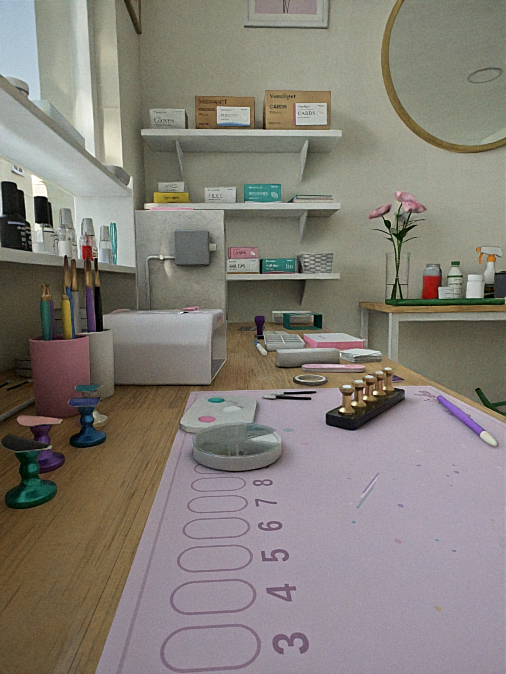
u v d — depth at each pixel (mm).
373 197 1772
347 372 593
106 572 187
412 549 199
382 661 140
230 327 1207
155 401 458
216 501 244
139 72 1651
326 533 212
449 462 293
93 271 775
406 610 162
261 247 1777
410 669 137
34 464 250
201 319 533
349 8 1675
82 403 333
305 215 1623
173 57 1669
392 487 259
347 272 1806
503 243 1821
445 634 151
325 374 583
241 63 1683
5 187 478
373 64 1706
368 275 1812
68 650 148
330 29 1682
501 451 311
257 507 237
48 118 517
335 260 1797
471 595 169
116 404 448
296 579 179
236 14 1659
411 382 532
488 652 143
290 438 341
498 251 1704
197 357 518
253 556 195
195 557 194
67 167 698
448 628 153
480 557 193
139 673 137
